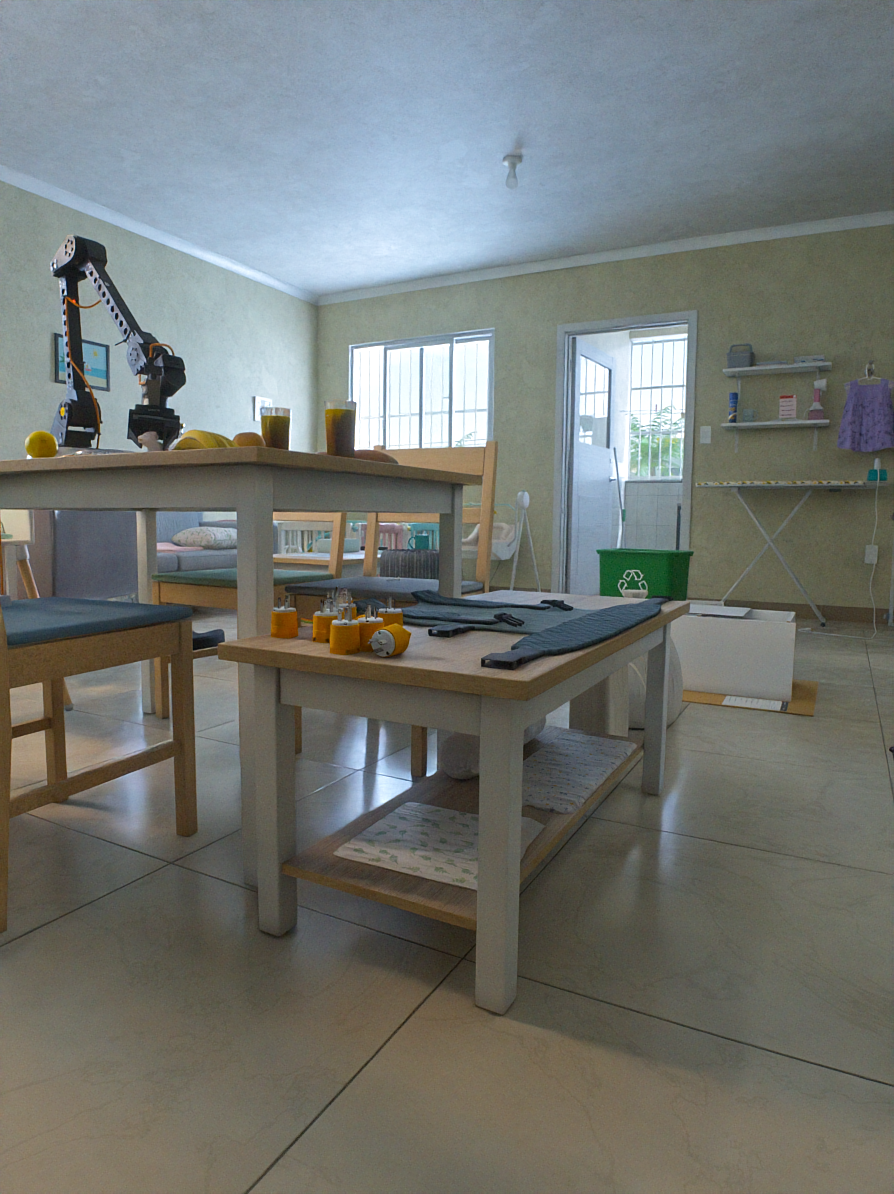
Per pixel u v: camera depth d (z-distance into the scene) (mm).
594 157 3965
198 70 3189
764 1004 963
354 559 3360
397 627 988
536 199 4517
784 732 2253
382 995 980
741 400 5074
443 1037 900
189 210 4713
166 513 5004
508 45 3008
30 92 3333
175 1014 931
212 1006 949
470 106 3481
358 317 6477
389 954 1076
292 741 1113
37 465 1398
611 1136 749
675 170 4089
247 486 1198
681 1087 817
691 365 5199
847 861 1382
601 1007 959
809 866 1362
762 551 4880
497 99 3417
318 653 1001
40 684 2760
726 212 4635
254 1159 714
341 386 6616
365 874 1071
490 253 5470
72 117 3563
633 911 1204
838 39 2888
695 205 4546
